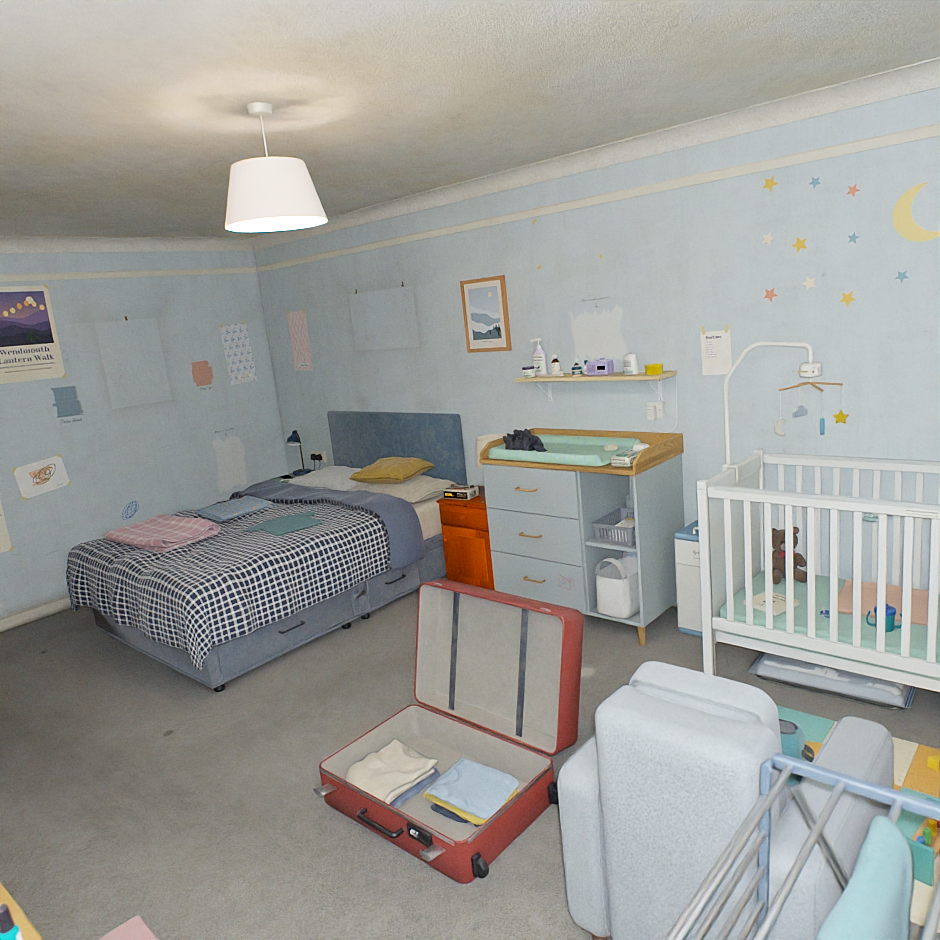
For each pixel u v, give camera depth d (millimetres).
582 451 3846
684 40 2192
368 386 5291
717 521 3131
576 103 2774
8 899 1306
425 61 2140
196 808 2710
